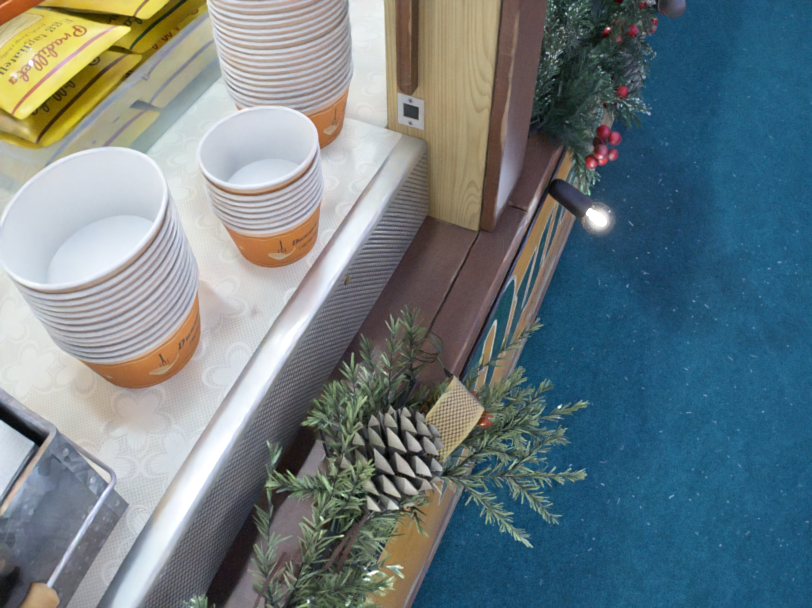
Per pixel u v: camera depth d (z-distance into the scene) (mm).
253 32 500
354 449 513
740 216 1967
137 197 448
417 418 504
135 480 437
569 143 816
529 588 1346
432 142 637
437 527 1244
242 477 489
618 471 1498
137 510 425
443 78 574
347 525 476
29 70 498
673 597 1328
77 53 519
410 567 1074
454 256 687
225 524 483
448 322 640
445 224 712
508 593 1340
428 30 542
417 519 510
